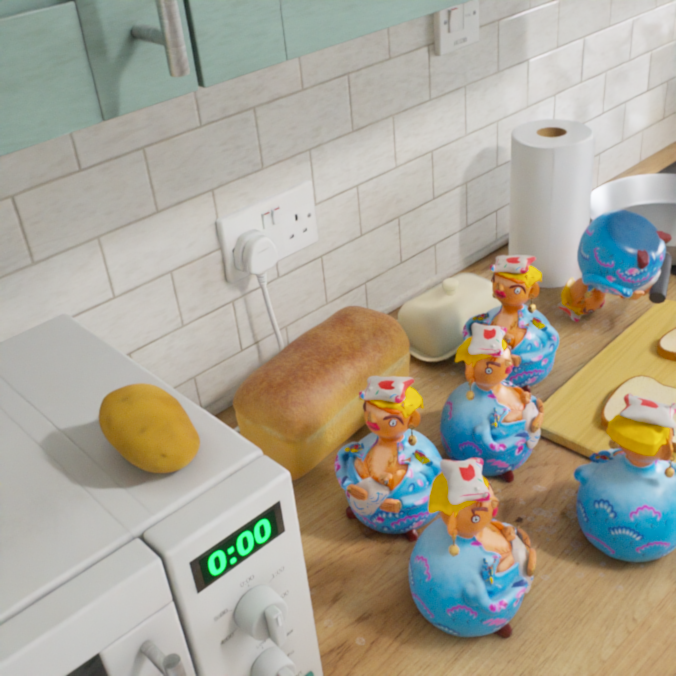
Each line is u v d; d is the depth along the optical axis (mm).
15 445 657
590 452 961
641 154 1651
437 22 1125
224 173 983
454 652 770
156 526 573
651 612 785
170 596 567
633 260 1070
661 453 779
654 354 1096
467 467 727
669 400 995
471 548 749
